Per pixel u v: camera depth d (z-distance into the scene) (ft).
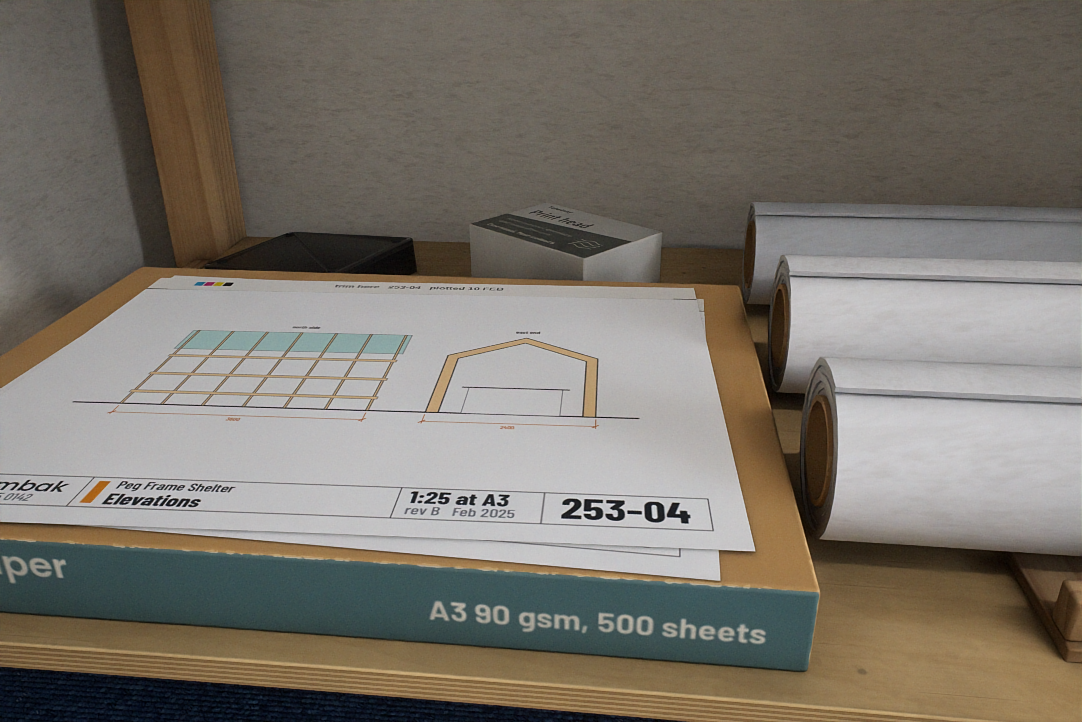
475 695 1.257
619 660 1.272
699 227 3.158
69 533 1.317
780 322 2.003
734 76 2.929
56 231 2.720
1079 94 2.835
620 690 1.224
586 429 1.566
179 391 1.716
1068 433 1.290
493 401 1.665
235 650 1.299
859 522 1.346
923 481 1.303
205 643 1.313
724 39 2.884
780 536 1.290
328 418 1.613
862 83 2.893
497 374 1.770
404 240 2.746
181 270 2.377
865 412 1.330
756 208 2.306
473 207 3.223
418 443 1.528
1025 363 1.749
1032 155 2.929
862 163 3.000
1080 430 1.290
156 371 1.798
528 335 1.945
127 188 3.084
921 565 1.458
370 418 1.611
